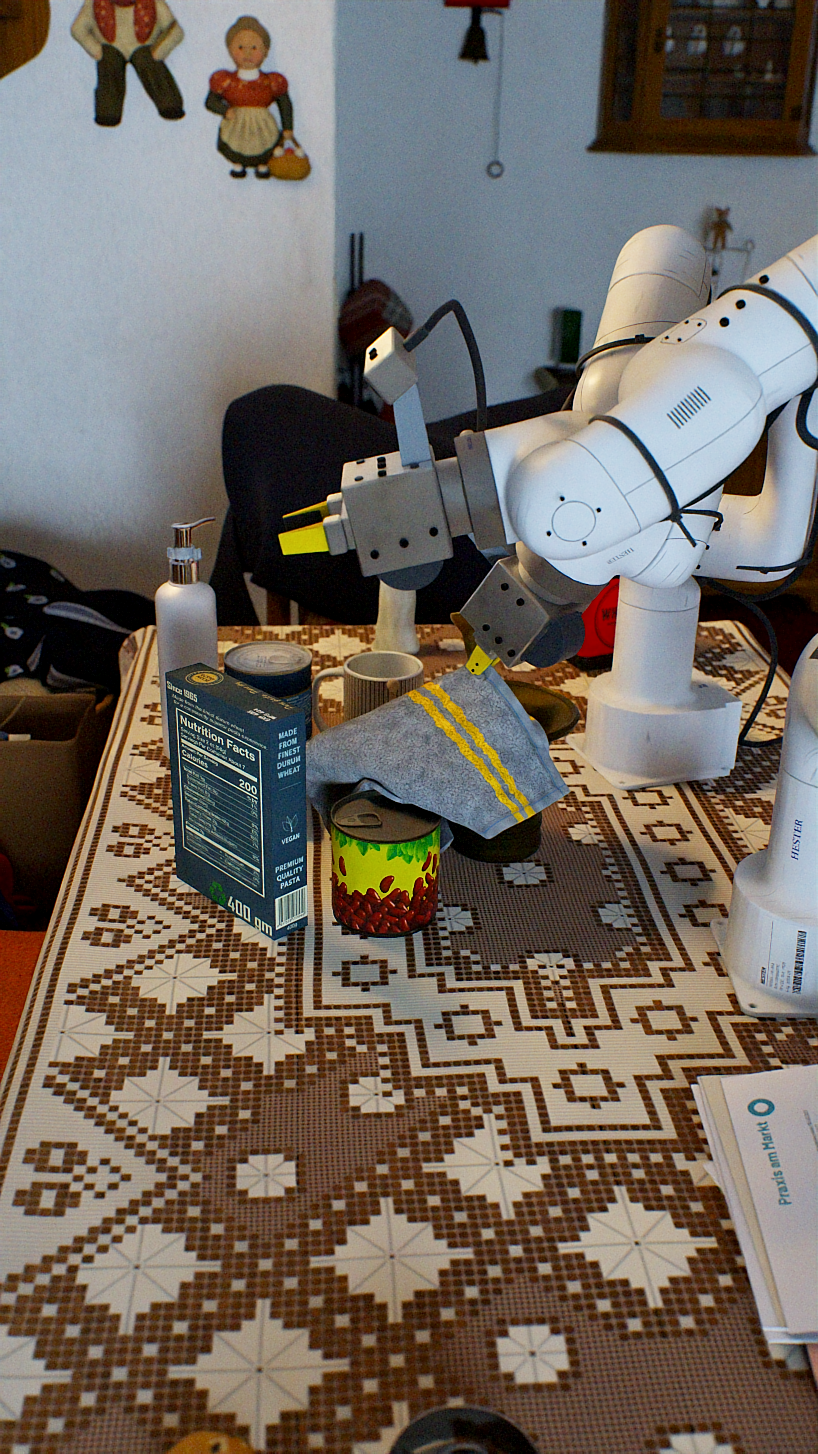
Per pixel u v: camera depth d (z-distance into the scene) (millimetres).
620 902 1141
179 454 2613
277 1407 682
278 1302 744
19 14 2270
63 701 1719
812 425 1146
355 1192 821
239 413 1899
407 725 1117
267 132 2360
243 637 1719
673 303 1039
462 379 4166
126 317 2504
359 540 894
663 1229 799
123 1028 968
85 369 2536
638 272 1053
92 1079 913
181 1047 948
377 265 4013
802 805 966
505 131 3892
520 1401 688
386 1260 772
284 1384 695
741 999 1005
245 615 1979
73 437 2585
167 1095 900
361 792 1119
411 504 884
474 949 1069
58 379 2540
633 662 1332
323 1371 702
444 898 1140
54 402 2556
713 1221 806
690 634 1324
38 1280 752
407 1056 944
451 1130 874
